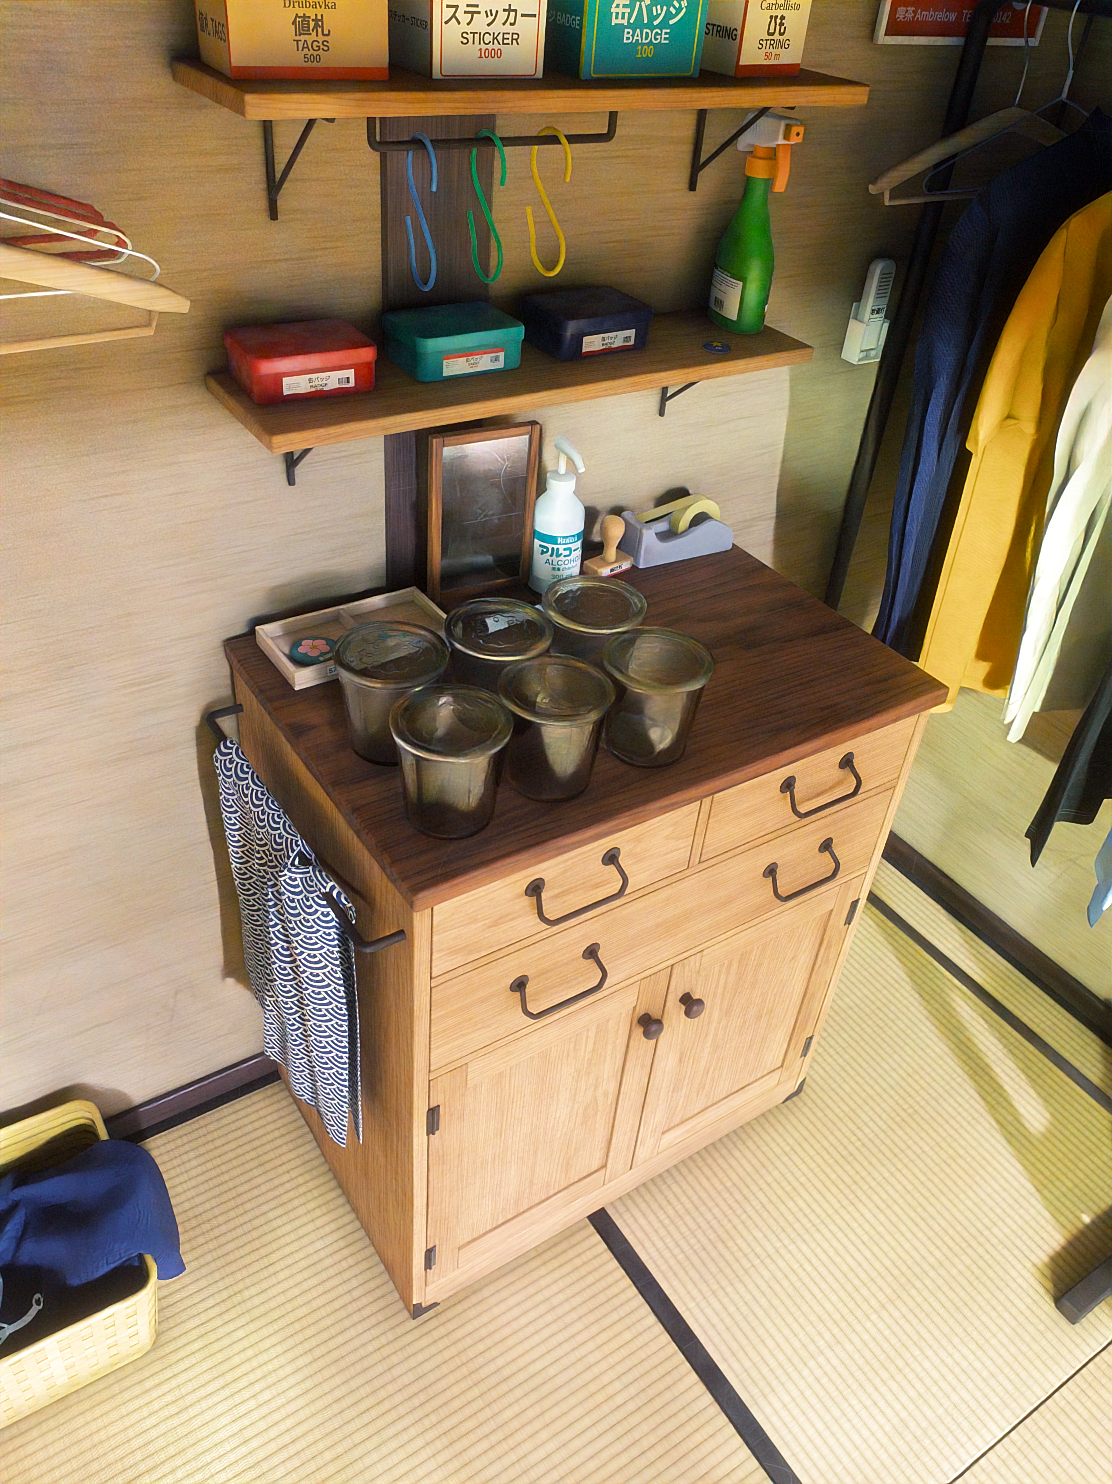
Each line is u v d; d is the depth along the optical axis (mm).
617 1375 1439
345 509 1286
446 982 1107
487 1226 1457
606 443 1446
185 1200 1577
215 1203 1577
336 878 1191
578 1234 1583
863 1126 1758
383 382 1129
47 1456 1319
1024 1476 1384
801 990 1596
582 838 1078
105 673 1232
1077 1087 1849
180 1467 1320
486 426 1330
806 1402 1432
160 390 1098
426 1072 1172
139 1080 1613
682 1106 1588
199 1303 1469
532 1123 1372
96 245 999
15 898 1327
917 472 1333
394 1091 1238
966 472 1425
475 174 1016
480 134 988
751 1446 1386
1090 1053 1906
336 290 1141
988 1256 1606
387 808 1075
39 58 903
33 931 1367
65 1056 1508
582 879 1138
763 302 1317
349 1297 1490
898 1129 1759
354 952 1213
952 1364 1483
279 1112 1697
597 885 1159
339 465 1251
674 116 1244
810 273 1479
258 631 1257
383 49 926
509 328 1151
